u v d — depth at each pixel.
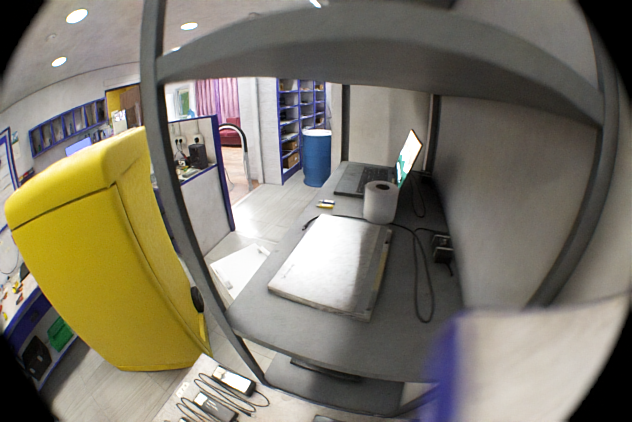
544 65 0.054
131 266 0.602
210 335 1.213
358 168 1.023
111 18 0.840
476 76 0.133
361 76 0.384
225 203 2.121
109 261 0.549
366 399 0.501
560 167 0.130
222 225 2.141
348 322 0.370
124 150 0.610
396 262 0.504
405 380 0.262
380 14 0.087
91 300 0.539
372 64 0.199
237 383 0.386
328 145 2.957
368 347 0.319
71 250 0.444
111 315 0.611
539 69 0.058
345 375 0.576
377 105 1.259
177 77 0.170
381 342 0.325
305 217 0.692
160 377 0.833
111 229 0.522
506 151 0.283
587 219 0.068
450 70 0.144
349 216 0.686
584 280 0.066
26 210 0.263
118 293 0.603
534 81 0.066
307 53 0.150
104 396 0.483
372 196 0.622
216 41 0.125
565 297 0.090
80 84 1.709
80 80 1.672
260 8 1.990
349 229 0.597
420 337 0.320
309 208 0.740
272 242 2.140
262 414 0.335
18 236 0.234
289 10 0.101
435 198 0.789
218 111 6.006
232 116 5.922
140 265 0.622
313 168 3.081
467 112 0.496
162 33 0.161
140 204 0.765
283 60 0.182
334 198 0.799
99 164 0.435
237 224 2.414
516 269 0.212
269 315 0.386
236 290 1.208
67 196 0.391
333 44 0.116
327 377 0.591
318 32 0.105
